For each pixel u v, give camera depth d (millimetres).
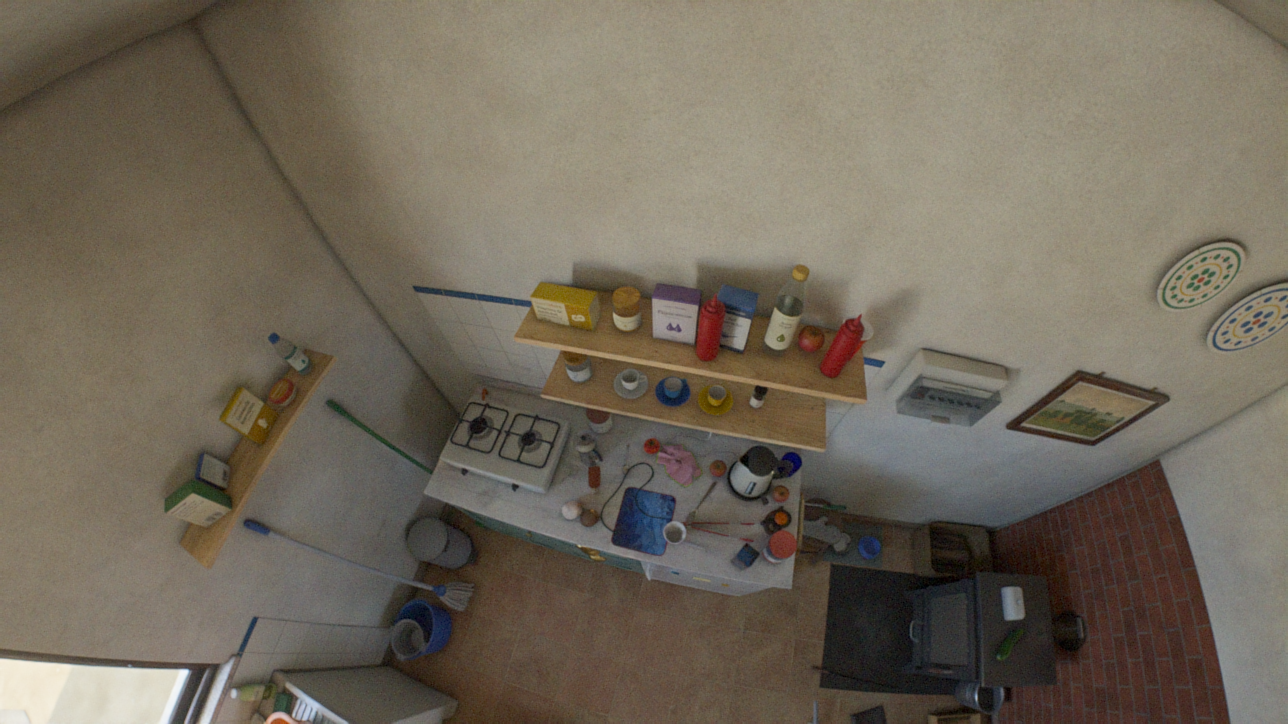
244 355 954
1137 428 945
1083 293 674
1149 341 685
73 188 410
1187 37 254
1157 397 786
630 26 543
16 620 306
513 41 589
